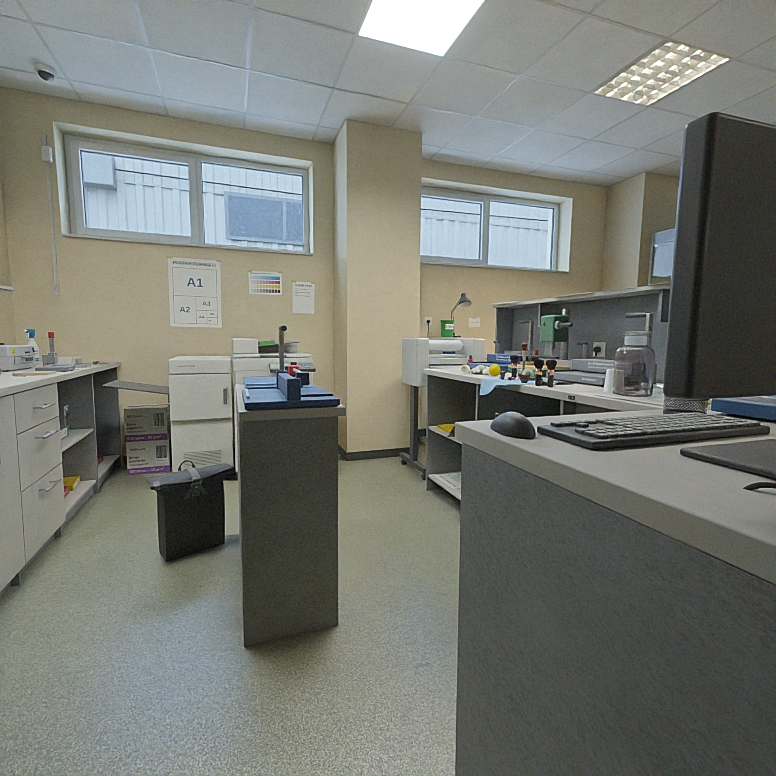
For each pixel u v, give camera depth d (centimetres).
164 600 186.0
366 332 390.7
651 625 47.3
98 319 364.0
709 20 255.9
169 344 383.3
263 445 153.7
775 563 36.4
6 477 183.9
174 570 209.6
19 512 194.2
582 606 56.5
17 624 171.5
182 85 321.9
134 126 359.7
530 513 65.7
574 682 58.3
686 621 43.7
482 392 234.3
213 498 229.9
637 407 148.4
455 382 319.8
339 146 391.1
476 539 80.7
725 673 40.5
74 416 302.6
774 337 51.2
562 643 60.2
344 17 252.5
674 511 44.3
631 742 50.3
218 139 381.0
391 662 151.2
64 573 207.4
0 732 125.9
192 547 225.0
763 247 49.1
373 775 113.0
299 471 159.0
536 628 65.3
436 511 281.9
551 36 267.4
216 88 324.9
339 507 287.3
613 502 51.2
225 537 243.7
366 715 130.3
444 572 208.8
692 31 264.5
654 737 47.5
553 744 62.7
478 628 81.0
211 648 157.7
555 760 62.4
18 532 193.0
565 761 60.5
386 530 253.5
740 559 38.8
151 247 371.7
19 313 346.2
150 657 153.5
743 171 46.9
